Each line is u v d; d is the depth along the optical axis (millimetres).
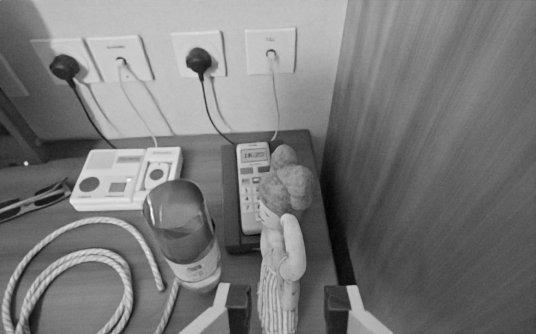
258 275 495
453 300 262
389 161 377
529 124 180
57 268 501
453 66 246
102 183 570
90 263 514
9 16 504
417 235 318
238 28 535
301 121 692
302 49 568
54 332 452
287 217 213
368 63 430
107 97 624
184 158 648
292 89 630
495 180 208
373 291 459
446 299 272
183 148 665
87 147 674
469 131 231
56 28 521
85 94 617
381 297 428
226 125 691
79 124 671
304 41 557
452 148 253
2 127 501
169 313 456
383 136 391
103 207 562
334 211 682
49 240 535
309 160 636
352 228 550
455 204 253
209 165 635
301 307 464
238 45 557
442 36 258
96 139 705
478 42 217
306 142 666
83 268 509
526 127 182
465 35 230
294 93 637
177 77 598
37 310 471
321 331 444
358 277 530
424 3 282
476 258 231
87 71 571
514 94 189
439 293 283
